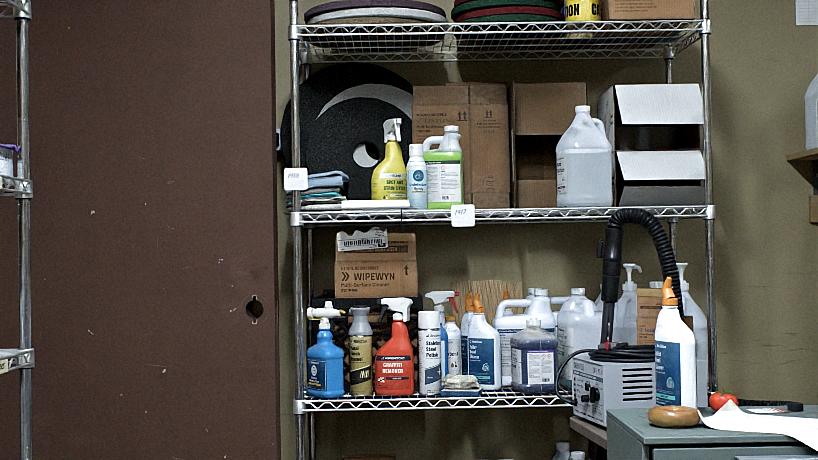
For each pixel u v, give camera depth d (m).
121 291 3.267
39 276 3.308
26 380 2.300
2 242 3.328
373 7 3.139
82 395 3.279
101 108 3.287
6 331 3.321
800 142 3.633
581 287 3.613
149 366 3.249
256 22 3.218
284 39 3.617
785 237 3.626
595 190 3.300
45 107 3.315
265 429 3.190
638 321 3.116
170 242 3.246
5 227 3.328
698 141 3.291
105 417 3.267
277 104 3.612
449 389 3.152
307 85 3.519
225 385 3.211
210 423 3.216
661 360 2.314
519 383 3.172
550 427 3.601
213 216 3.227
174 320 3.239
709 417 2.246
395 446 3.592
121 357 3.263
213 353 3.219
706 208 3.135
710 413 2.323
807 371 3.617
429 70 3.621
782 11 3.642
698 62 3.635
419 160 3.236
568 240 3.615
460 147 3.330
